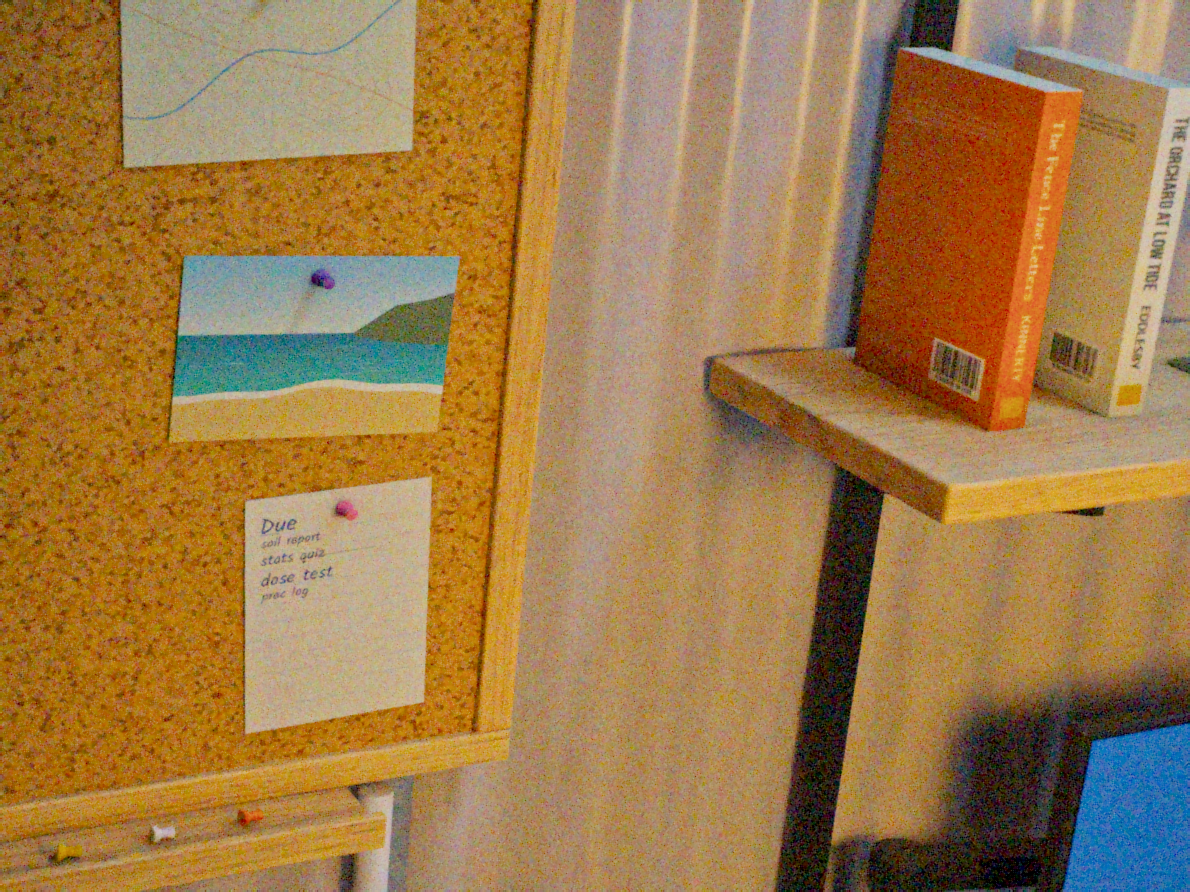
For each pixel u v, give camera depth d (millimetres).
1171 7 1395
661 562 1378
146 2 1068
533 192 1198
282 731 1258
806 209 1333
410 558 1253
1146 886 1427
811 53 1300
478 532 1270
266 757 1260
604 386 1301
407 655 1276
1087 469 1180
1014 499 1161
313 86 1123
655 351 1328
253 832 1228
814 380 1293
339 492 1216
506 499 1263
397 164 1162
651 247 1300
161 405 1151
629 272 1287
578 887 1454
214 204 1124
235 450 1180
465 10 1148
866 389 1284
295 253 1154
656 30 1238
